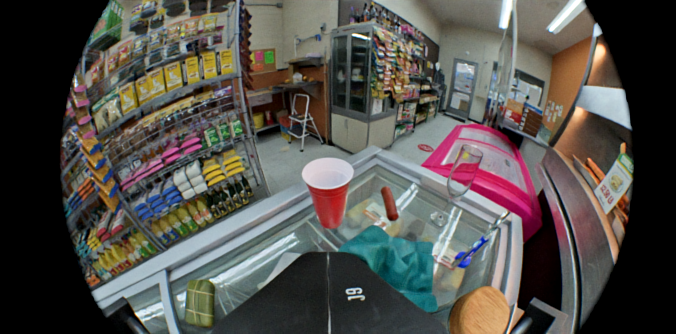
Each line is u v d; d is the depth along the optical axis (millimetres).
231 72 758
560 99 1356
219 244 285
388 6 2011
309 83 1978
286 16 2050
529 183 478
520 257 206
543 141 772
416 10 2577
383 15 1312
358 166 590
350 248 255
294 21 1973
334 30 1599
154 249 554
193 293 146
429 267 232
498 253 257
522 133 688
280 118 2597
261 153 2325
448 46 4068
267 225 360
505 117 775
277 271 245
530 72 2285
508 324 75
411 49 1985
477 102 4229
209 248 265
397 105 2164
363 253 242
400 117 2490
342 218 365
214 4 499
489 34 2773
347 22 1717
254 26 1905
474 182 498
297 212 406
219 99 791
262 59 2350
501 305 78
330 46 1754
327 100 2192
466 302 103
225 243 294
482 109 4184
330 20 1547
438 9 2737
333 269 66
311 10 1644
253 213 362
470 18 2505
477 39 3187
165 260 177
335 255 79
